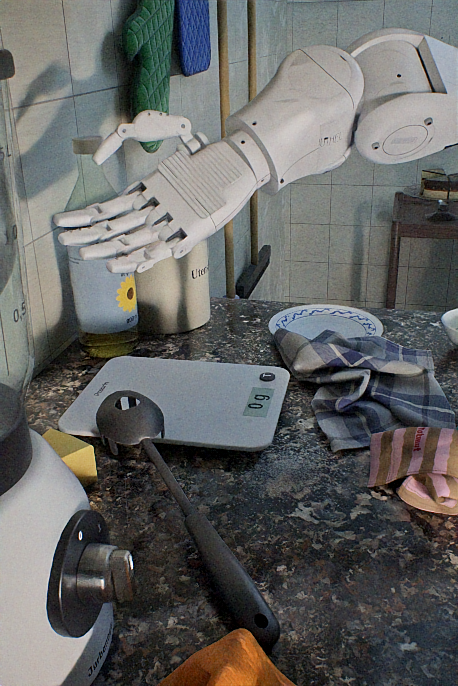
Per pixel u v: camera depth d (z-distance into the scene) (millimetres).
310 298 2674
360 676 425
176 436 649
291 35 2290
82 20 877
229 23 1573
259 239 2114
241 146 579
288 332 811
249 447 630
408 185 2404
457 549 525
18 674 362
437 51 601
